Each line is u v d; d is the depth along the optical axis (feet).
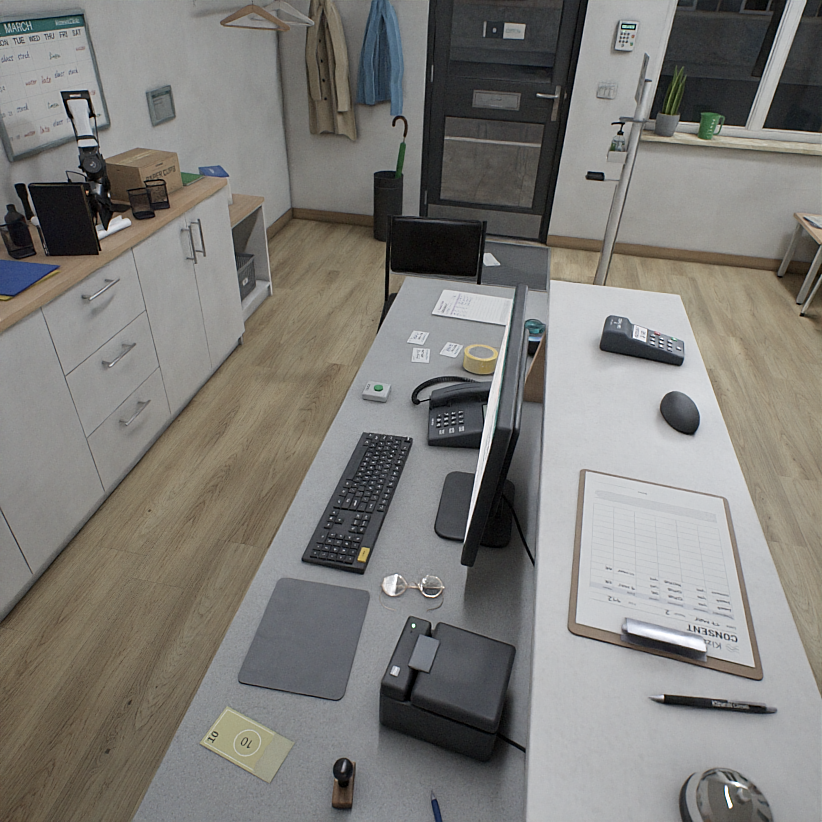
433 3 13.384
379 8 13.160
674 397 3.725
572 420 3.695
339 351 11.189
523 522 4.623
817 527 8.076
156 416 8.630
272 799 3.050
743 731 2.220
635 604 2.627
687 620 2.573
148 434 8.498
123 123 9.374
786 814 2.006
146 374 8.235
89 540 7.434
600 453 3.455
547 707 2.263
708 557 2.854
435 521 4.552
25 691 5.913
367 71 13.841
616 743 2.168
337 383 10.353
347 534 4.370
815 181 13.756
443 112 14.623
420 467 5.078
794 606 7.051
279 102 14.810
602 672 2.384
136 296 7.762
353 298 12.934
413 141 14.959
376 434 5.308
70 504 7.107
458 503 4.703
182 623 6.572
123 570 7.098
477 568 4.257
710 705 2.270
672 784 2.066
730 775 1.958
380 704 3.240
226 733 3.292
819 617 6.943
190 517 7.796
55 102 7.972
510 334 3.929
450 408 5.539
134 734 5.630
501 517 4.602
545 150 14.658
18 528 6.360
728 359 11.492
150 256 7.930
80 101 7.318
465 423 5.314
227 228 9.876
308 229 16.053
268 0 13.466
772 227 14.473
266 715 3.384
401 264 9.673
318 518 4.576
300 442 9.071
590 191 14.814
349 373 10.614
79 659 6.197
